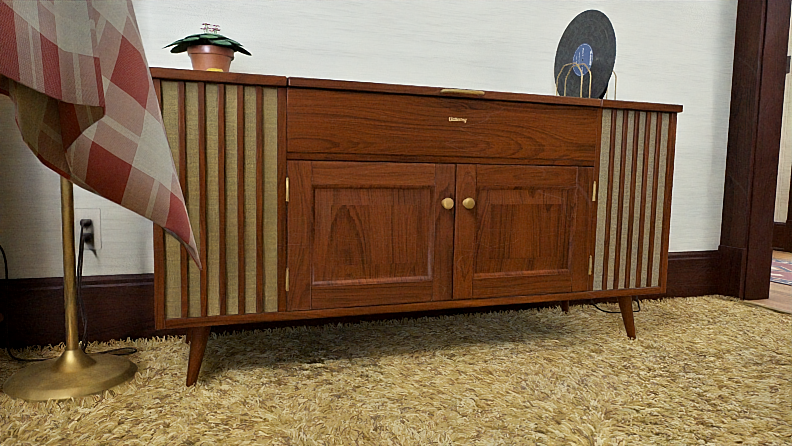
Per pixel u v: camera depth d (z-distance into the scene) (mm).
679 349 1681
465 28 1913
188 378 1311
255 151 1284
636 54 2159
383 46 1824
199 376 1395
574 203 1576
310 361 1516
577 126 1552
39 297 1549
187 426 1128
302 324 1805
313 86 1290
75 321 1323
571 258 1591
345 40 1781
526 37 1994
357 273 1388
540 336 1783
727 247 2353
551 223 1556
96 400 1240
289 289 1328
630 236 1652
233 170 1272
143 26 1587
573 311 2102
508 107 1475
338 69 1783
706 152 2323
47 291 1554
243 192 1274
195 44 1449
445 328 1847
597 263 1634
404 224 1411
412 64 1863
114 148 239
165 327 1244
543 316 2023
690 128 2283
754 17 2232
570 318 1996
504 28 1962
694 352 1653
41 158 234
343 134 1336
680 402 1299
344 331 1802
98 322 1605
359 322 1869
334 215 1349
